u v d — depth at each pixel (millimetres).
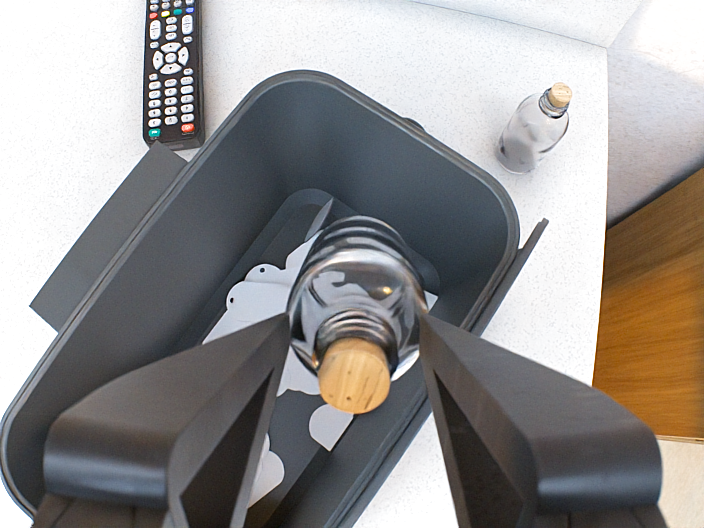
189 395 86
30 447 256
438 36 464
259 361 115
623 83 536
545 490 67
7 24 464
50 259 410
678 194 669
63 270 256
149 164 269
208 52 456
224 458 110
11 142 433
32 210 419
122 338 302
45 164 428
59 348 246
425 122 444
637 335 721
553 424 75
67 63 452
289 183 395
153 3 444
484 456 110
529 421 77
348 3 471
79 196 422
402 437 238
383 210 379
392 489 376
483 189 276
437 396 125
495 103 450
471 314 255
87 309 251
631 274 773
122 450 70
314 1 470
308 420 385
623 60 500
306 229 417
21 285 404
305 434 382
